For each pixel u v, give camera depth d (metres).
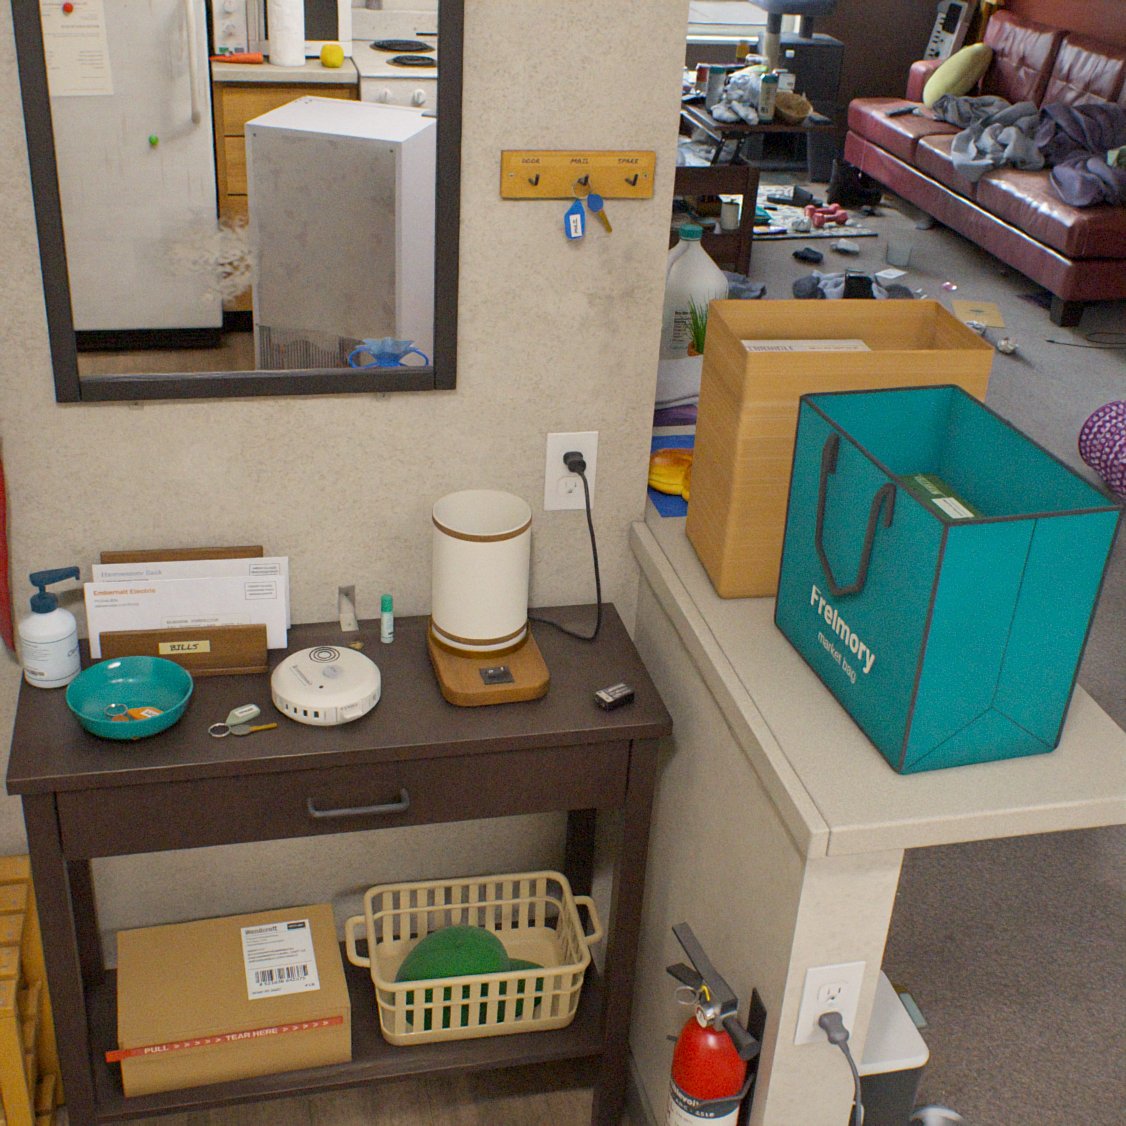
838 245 6.597
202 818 1.775
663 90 1.797
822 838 1.494
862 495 1.588
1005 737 1.598
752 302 1.906
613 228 1.865
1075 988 2.623
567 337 1.920
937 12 8.144
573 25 1.736
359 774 1.798
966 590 1.479
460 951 2.136
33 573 1.798
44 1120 2.140
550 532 2.051
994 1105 2.380
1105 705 3.444
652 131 1.818
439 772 1.825
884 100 7.418
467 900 2.329
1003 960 2.675
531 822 2.286
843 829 1.496
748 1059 1.661
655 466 2.142
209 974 2.055
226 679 1.878
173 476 1.883
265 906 2.241
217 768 1.731
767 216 6.876
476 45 1.721
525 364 1.924
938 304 1.947
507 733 1.812
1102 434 4.466
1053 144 6.267
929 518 1.460
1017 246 6.057
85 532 1.891
